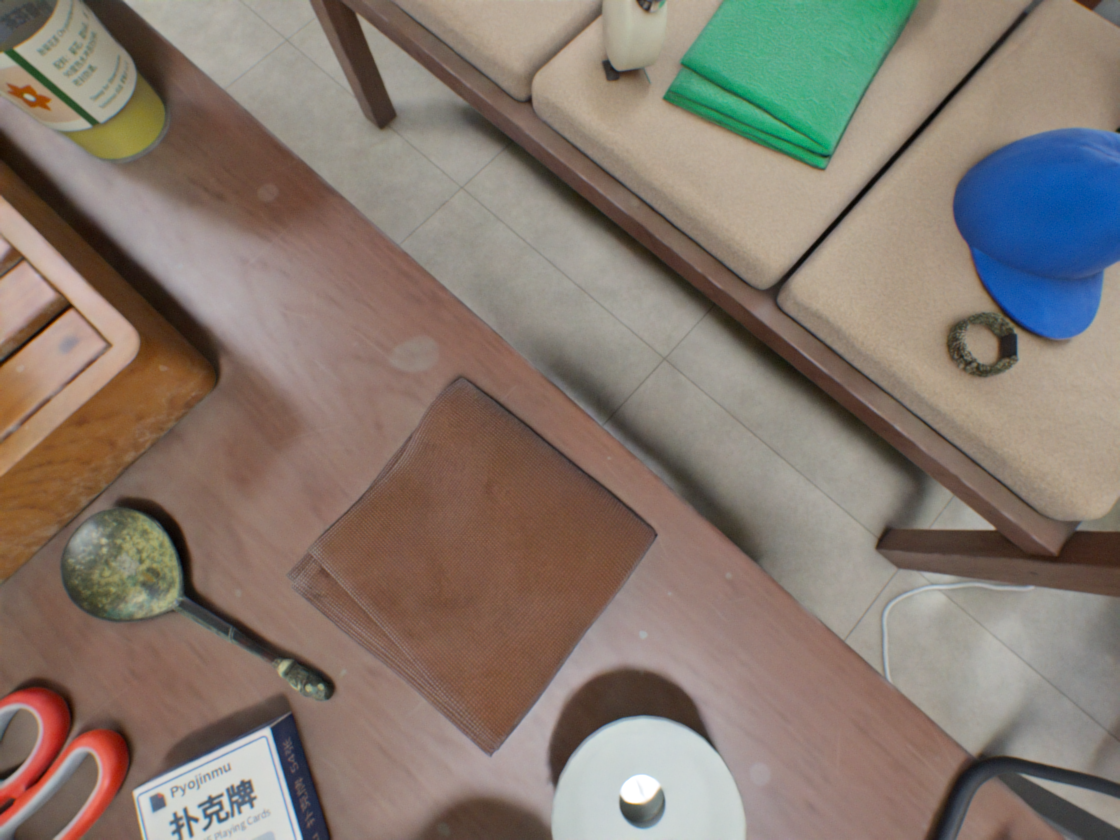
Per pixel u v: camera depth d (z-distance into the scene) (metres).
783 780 0.233
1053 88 0.635
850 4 0.634
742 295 0.652
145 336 0.226
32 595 0.251
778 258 0.589
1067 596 0.896
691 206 0.612
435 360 0.277
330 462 0.265
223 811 0.213
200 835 0.211
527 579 0.235
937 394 0.559
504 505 0.237
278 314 0.283
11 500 0.220
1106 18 0.713
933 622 0.888
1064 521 0.591
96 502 0.261
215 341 0.279
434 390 0.273
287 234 0.293
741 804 0.207
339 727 0.238
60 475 0.231
